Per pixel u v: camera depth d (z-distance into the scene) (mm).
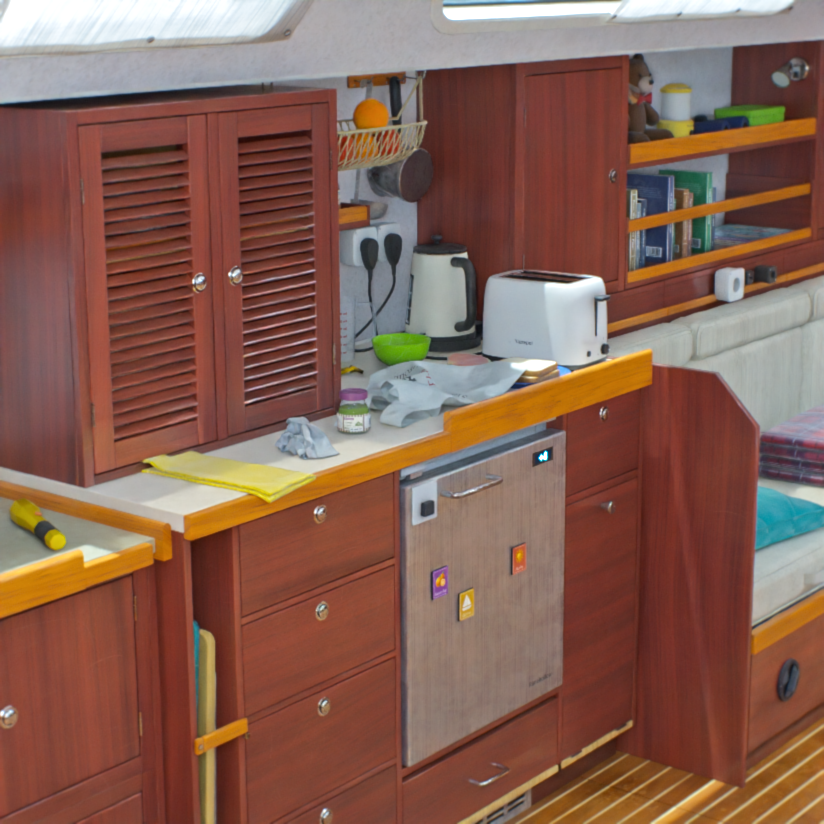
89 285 2891
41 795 2743
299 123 3222
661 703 3993
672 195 4673
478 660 3480
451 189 4109
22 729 2694
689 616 3904
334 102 3286
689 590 3891
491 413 3389
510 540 3507
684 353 4479
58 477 2983
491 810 3618
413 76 4109
